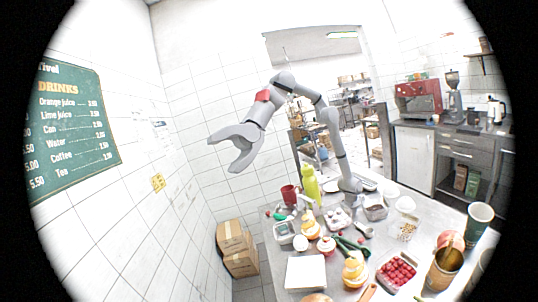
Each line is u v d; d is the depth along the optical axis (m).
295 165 1.669
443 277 0.190
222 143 1.510
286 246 0.604
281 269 0.498
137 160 0.737
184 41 1.252
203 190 1.566
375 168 2.553
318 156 2.973
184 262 0.799
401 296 0.252
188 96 1.372
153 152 0.923
